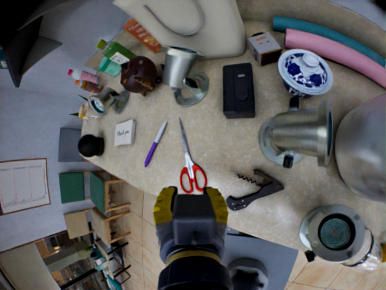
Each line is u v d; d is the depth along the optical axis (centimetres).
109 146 42.1
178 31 15.3
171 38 17.2
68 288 115.1
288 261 35.1
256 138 23.7
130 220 182.7
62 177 101.4
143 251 182.6
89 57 33.7
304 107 19.1
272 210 24.2
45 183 88.4
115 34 24.1
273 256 36.9
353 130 10.9
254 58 20.7
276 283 37.2
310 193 20.9
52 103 70.4
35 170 72.9
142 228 173.2
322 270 89.3
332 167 18.6
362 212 16.0
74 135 104.7
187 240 6.6
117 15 15.2
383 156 6.2
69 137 99.6
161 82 30.1
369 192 10.2
